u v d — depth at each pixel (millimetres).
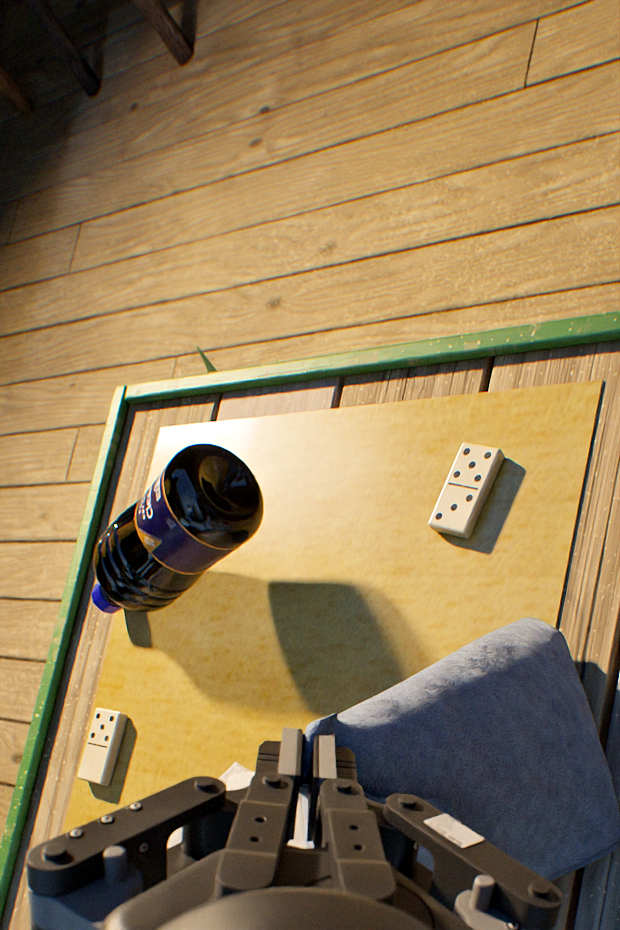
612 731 400
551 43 1414
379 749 276
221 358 1661
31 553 1840
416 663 458
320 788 233
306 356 1550
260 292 1643
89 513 607
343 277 1543
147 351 1778
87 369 1872
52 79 2183
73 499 1805
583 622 417
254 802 201
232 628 528
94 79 2042
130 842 189
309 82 1690
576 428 438
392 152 1544
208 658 533
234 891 164
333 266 1566
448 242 1439
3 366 2036
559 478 437
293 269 1610
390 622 471
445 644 451
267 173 1701
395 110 1560
